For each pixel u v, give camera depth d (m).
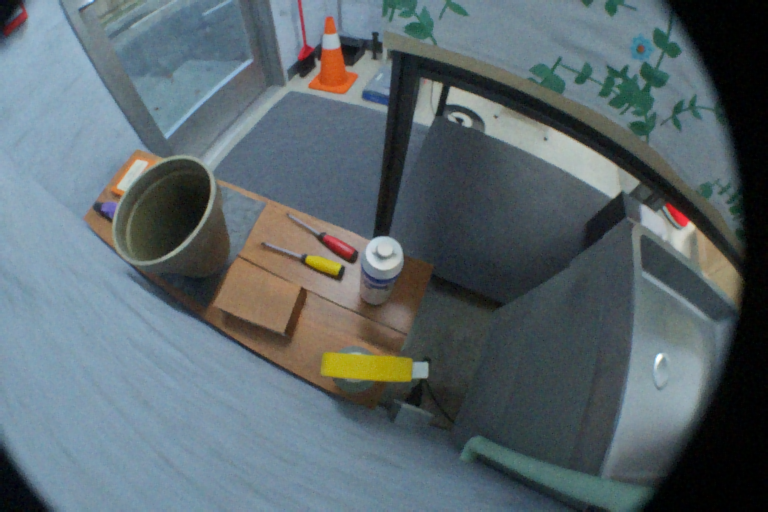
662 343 0.193
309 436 0.188
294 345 0.554
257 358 0.535
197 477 0.067
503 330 0.501
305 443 0.167
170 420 0.097
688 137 0.136
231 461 0.093
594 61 0.162
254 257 0.646
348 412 0.403
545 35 0.171
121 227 0.471
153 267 0.423
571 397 0.219
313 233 0.670
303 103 1.577
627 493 0.062
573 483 0.112
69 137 0.621
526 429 0.267
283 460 0.121
